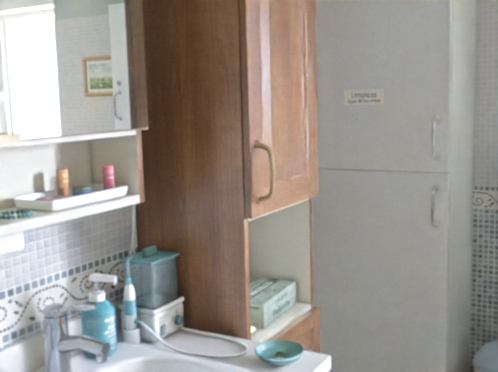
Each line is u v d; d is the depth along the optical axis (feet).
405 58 7.172
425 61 7.067
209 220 5.000
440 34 6.950
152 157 5.201
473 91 8.067
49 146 4.500
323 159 7.826
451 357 7.619
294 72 5.334
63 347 4.028
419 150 7.226
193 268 5.138
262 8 4.850
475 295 8.459
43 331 4.148
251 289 5.752
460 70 7.373
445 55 6.952
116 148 4.710
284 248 6.043
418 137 7.213
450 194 7.204
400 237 7.467
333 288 7.982
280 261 6.083
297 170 5.504
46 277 4.554
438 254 7.270
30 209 4.118
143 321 4.850
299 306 5.934
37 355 4.437
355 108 7.539
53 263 4.605
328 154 7.785
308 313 5.838
